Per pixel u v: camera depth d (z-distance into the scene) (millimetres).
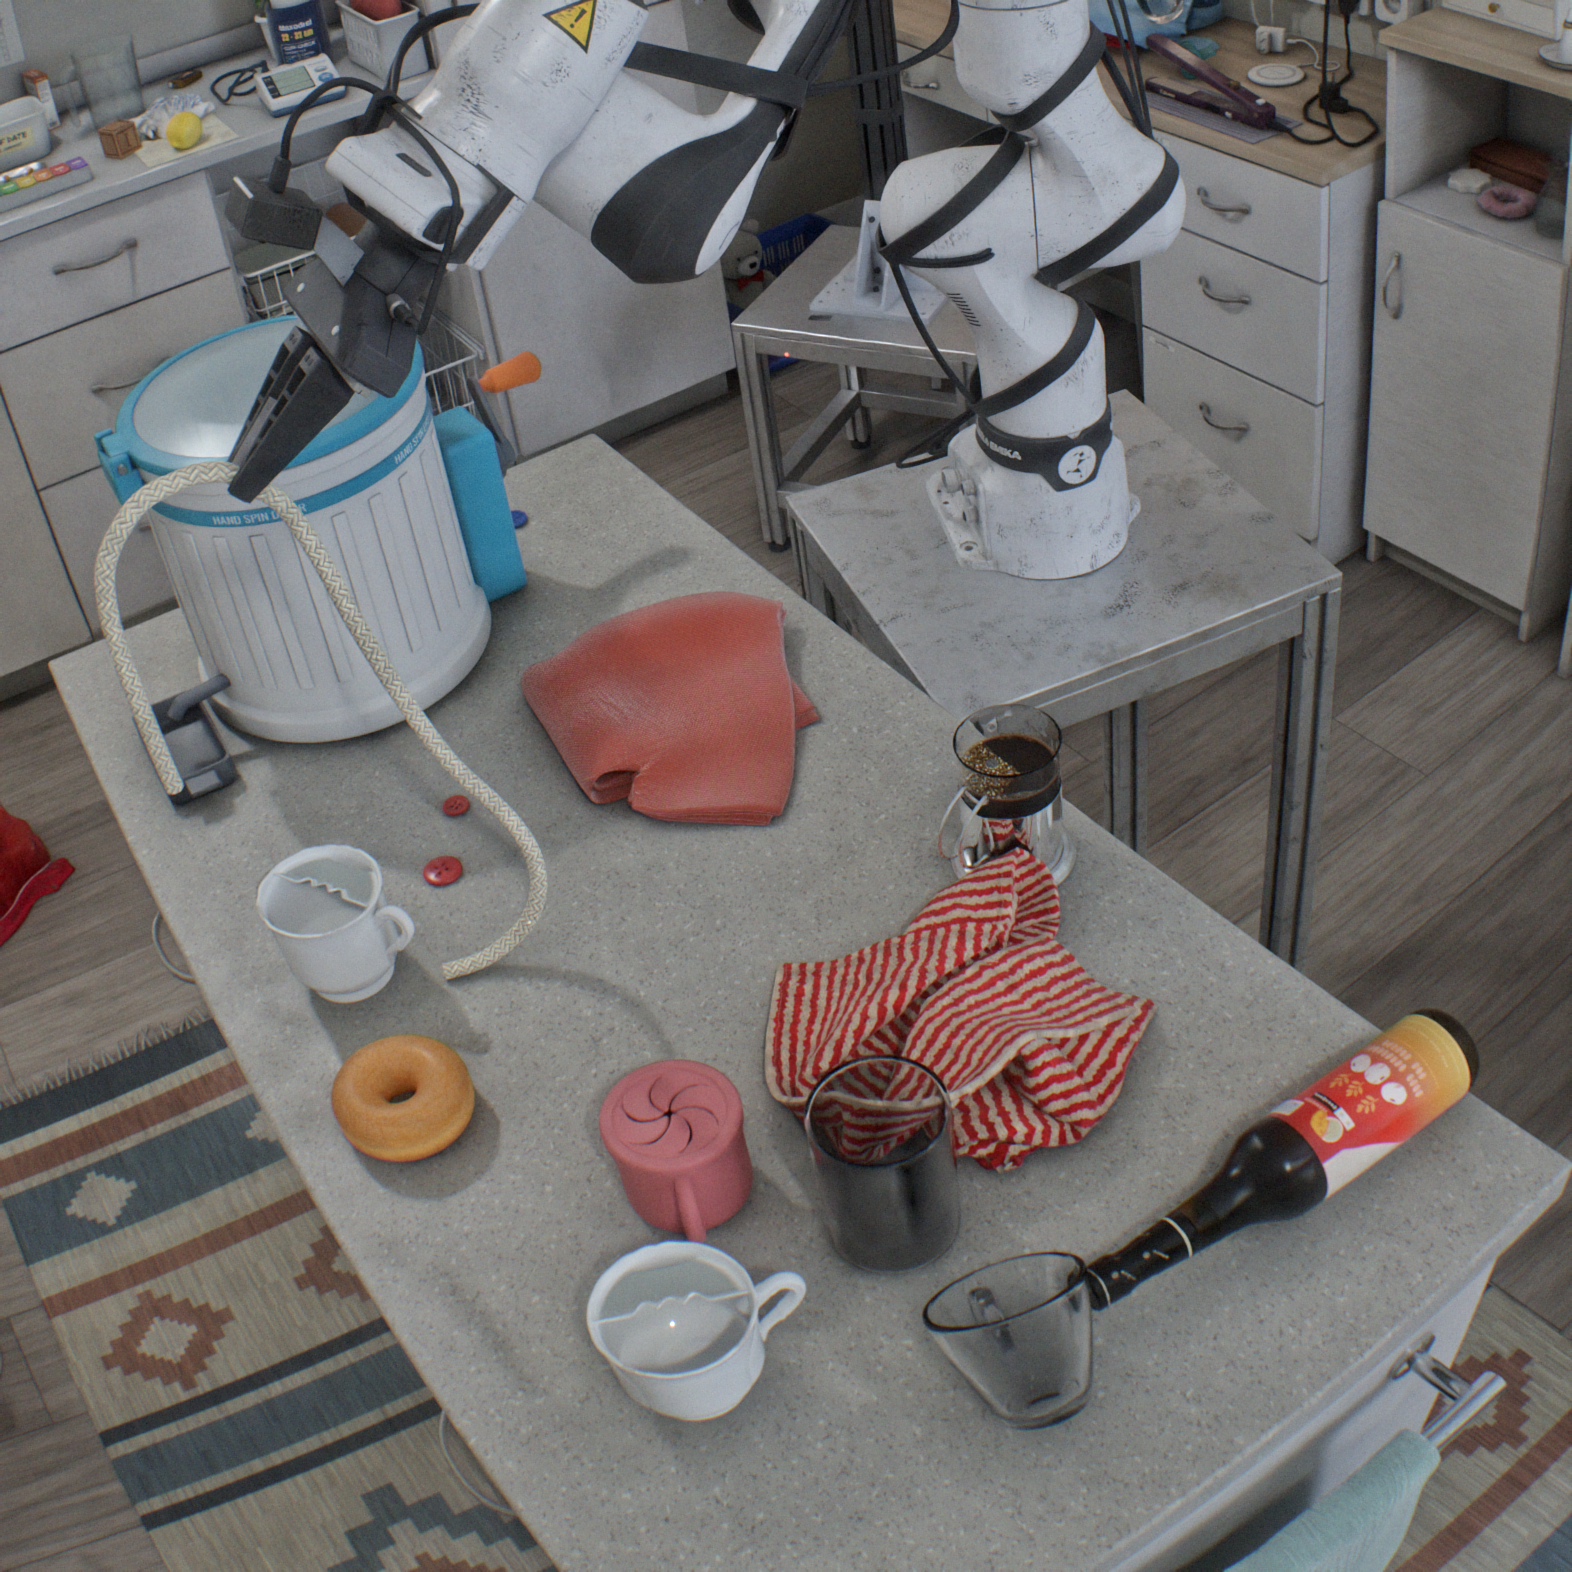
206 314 2937
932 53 1102
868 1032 1022
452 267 949
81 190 2752
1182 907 1122
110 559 918
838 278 3042
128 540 2976
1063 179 1387
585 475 1731
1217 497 1615
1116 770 1997
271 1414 1636
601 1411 818
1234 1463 735
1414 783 2392
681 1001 1106
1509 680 2553
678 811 1258
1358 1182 892
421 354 1403
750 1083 1035
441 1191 973
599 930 1174
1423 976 2063
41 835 2629
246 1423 1622
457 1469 876
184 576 1350
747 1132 999
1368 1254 843
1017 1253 891
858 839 1228
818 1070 997
